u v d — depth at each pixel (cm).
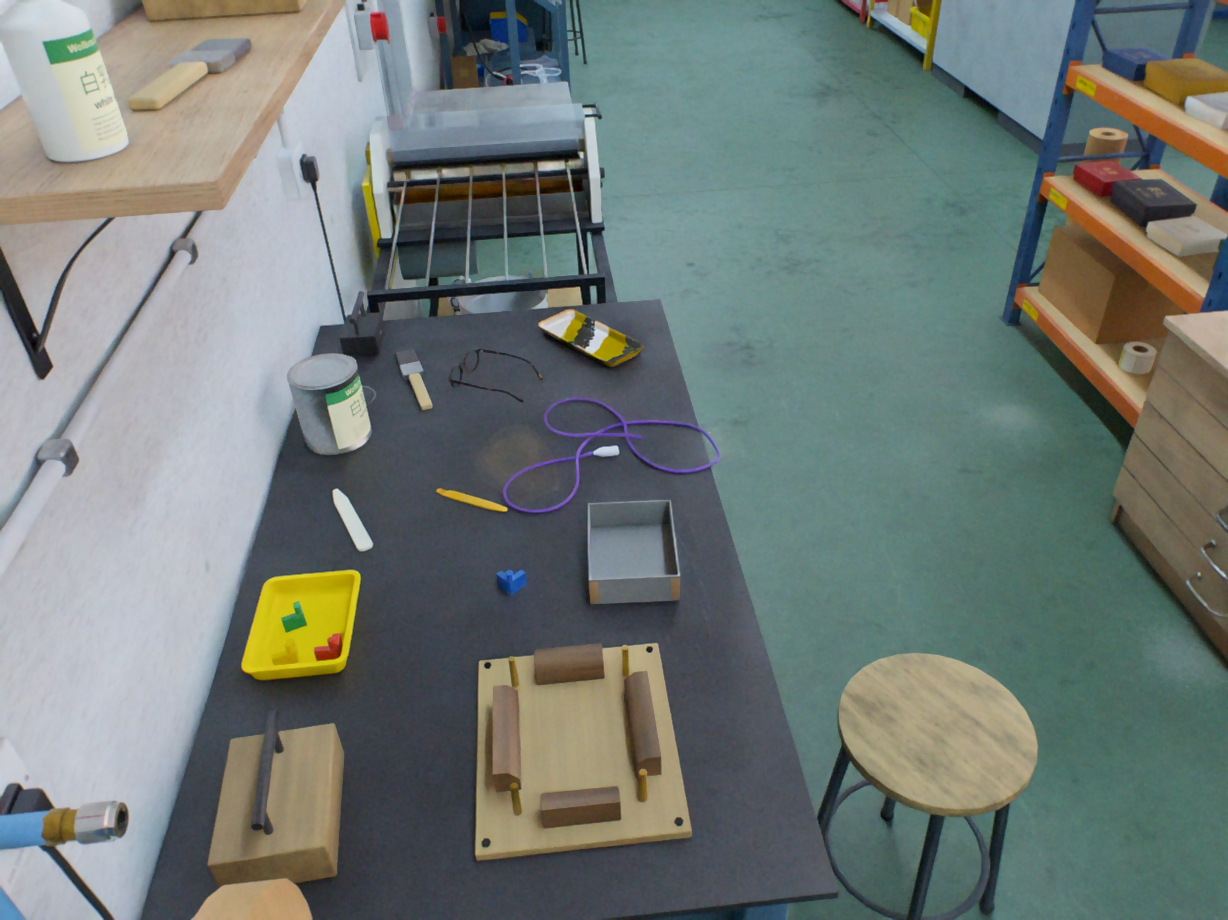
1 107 86.3
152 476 111.5
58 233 94.6
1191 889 179.5
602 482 151.3
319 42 108.0
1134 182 294.7
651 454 156.8
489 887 98.2
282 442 165.7
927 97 570.2
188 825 105.2
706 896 96.6
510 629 126.9
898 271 388.6
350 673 121.8
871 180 468.2
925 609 239.1
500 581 132.4
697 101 580.3
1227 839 187.3
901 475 282.3
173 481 117.4
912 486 278.0
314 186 185.1
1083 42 293.5
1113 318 303.6
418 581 134.8
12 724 79.7
